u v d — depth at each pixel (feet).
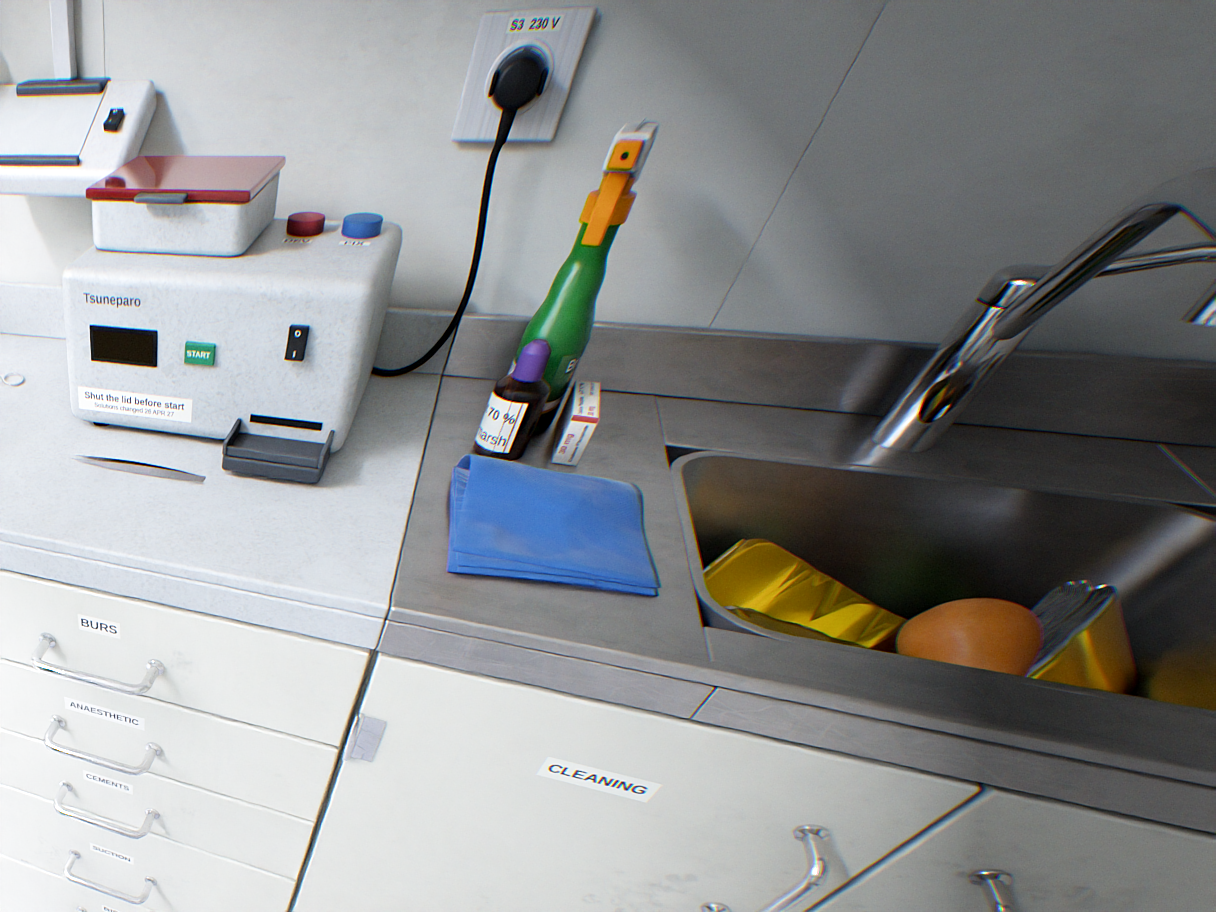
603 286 2.232
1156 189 1.441
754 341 2.125
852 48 1.737
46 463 2.299
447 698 1.754
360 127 2.210
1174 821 1.282
